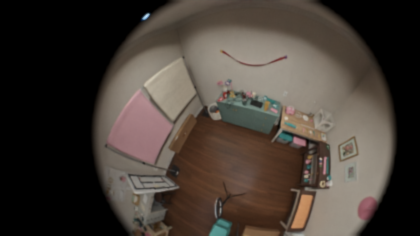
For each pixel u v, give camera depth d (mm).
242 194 1578
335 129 1222
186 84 1457
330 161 1143
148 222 545
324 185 939
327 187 930
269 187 1695
